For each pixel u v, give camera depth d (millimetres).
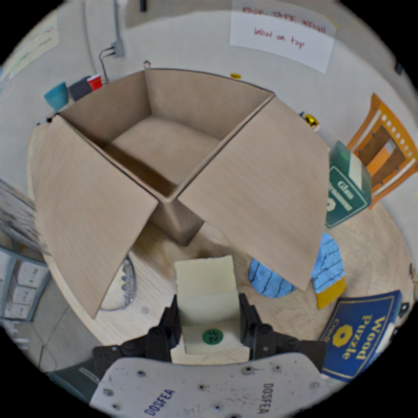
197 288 98
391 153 113
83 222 75
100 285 64
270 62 275
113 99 234
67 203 83
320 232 93
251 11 149
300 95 302
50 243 80
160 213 104
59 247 77
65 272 71
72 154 94
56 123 131
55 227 82
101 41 400
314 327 120
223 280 101
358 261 167
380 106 92
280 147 113
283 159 108
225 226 75
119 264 65
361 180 133
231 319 85
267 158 102
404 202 158
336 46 104
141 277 170
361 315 63
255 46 253
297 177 105
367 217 219
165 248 193
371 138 160
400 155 87
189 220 127
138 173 252
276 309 148
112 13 202
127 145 292
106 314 134
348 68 130
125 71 577
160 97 292
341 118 256
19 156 454
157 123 334
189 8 193
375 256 179
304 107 322
